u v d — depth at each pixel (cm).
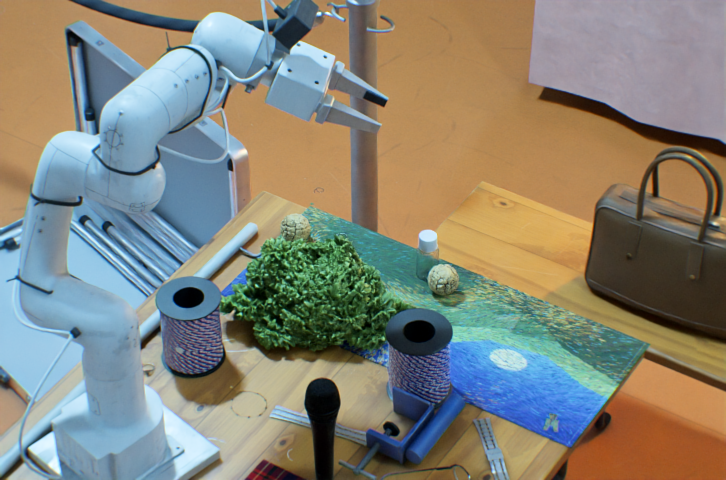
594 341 291.2
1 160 448.9
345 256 291.4
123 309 254.2
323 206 435.2
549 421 278.4
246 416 280.1
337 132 455.8
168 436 274.0
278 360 288.9
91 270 418.5
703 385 391.0
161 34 487.4
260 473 271.0
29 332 403.7
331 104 258.3
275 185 441.0
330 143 452.7
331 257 291.2
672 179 441.6
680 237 324.5
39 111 463.3
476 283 301.4
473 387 284.1
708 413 385.0
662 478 371.8
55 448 273.0
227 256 304.8
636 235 328.0
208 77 252.4
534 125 457.4
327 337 288.0
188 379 286.0
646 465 374.5
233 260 306.2
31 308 257.3
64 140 251.6
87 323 253.7
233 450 275.0
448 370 279.4
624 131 455.4
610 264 334.8
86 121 419.5
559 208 434.0
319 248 291.6
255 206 316.3
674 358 329.9
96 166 248.5
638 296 334.7
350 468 269.9
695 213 327.2
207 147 385.1
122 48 482.9
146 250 422.1
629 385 391.2
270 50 259.1
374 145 358.7
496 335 292.4
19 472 271.9
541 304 297.6
